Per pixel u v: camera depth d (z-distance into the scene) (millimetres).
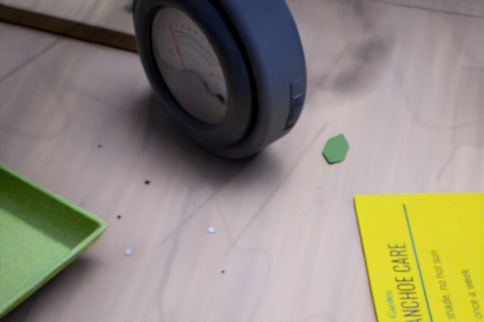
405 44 550
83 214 414
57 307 405
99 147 474
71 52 521
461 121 508
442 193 468
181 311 409
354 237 446
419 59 542
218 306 412
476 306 421
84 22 520
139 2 442
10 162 461
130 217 444
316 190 465
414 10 573
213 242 437
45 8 524
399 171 479
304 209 455
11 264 411
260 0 412
